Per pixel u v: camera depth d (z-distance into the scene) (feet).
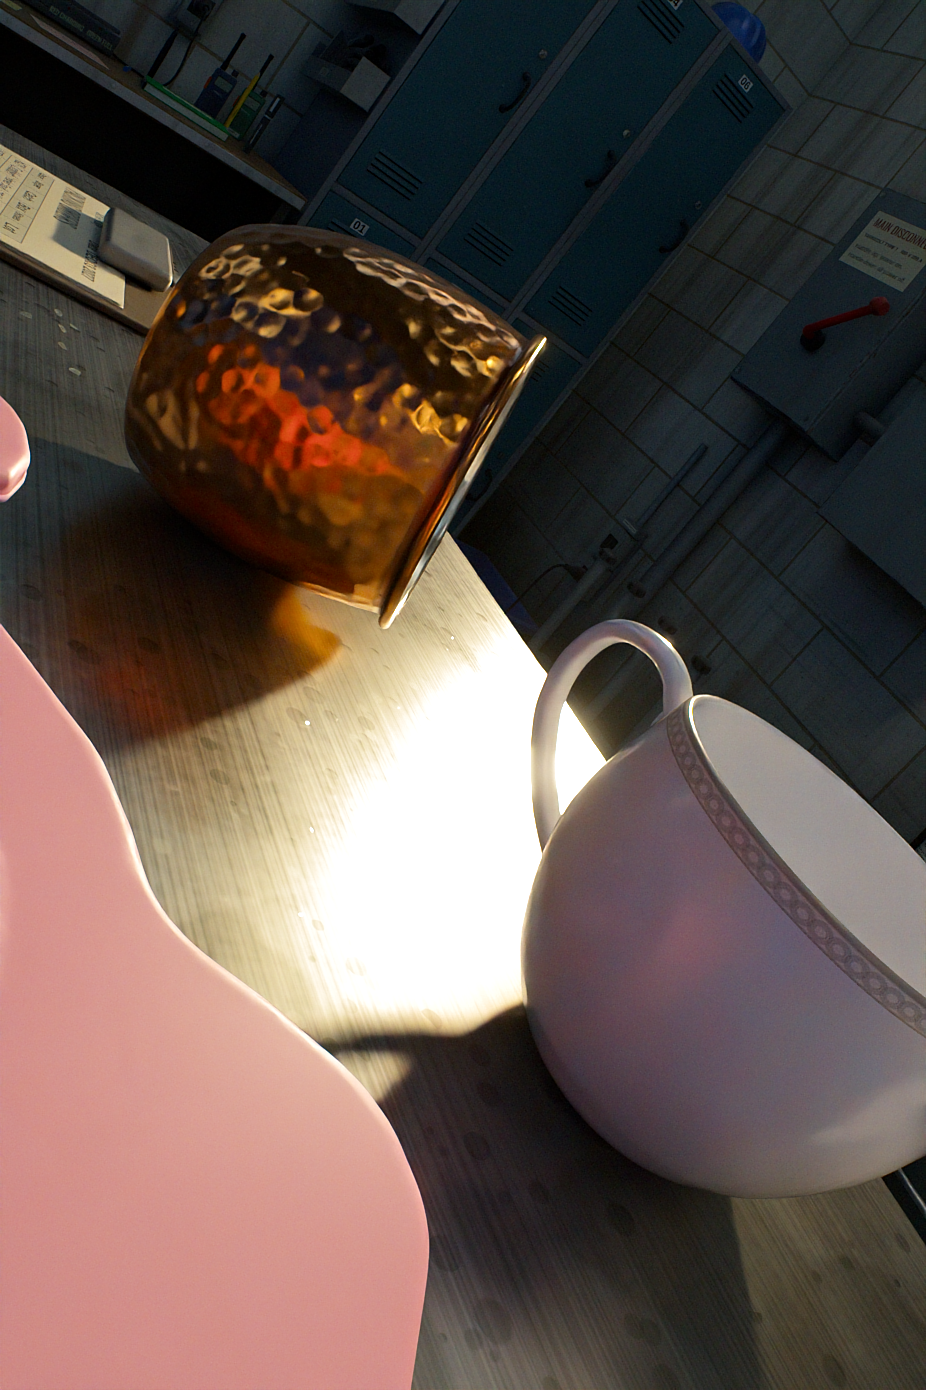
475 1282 0.430
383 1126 0.205
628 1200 0.543
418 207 6.910
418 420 0.726
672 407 9.134
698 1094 0.461
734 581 8.081
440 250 7.212
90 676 0.612
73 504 0.774
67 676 0.596
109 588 0.711
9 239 1.178
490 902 0.715
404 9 5.924
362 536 0.765
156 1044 0.184
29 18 4.865
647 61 6.715
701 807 0.484
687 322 9.280
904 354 7.058
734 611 8.004
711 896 0.461
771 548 7.882
